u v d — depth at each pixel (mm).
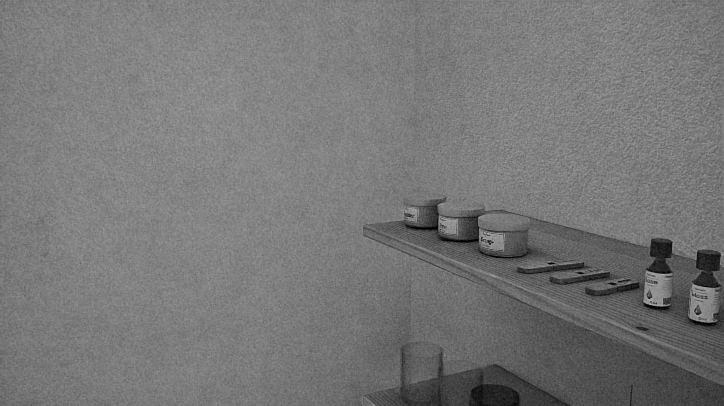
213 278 1383
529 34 1194
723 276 861
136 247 1304
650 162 997
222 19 1312
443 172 1455
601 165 1077
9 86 1166
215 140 1342
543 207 1199
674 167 962
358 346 1566
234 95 1345
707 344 643
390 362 1613
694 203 940
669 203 974
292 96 1401
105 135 1248
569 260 908
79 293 1270
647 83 990
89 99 1226
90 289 1277
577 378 1160
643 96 998
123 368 1328
